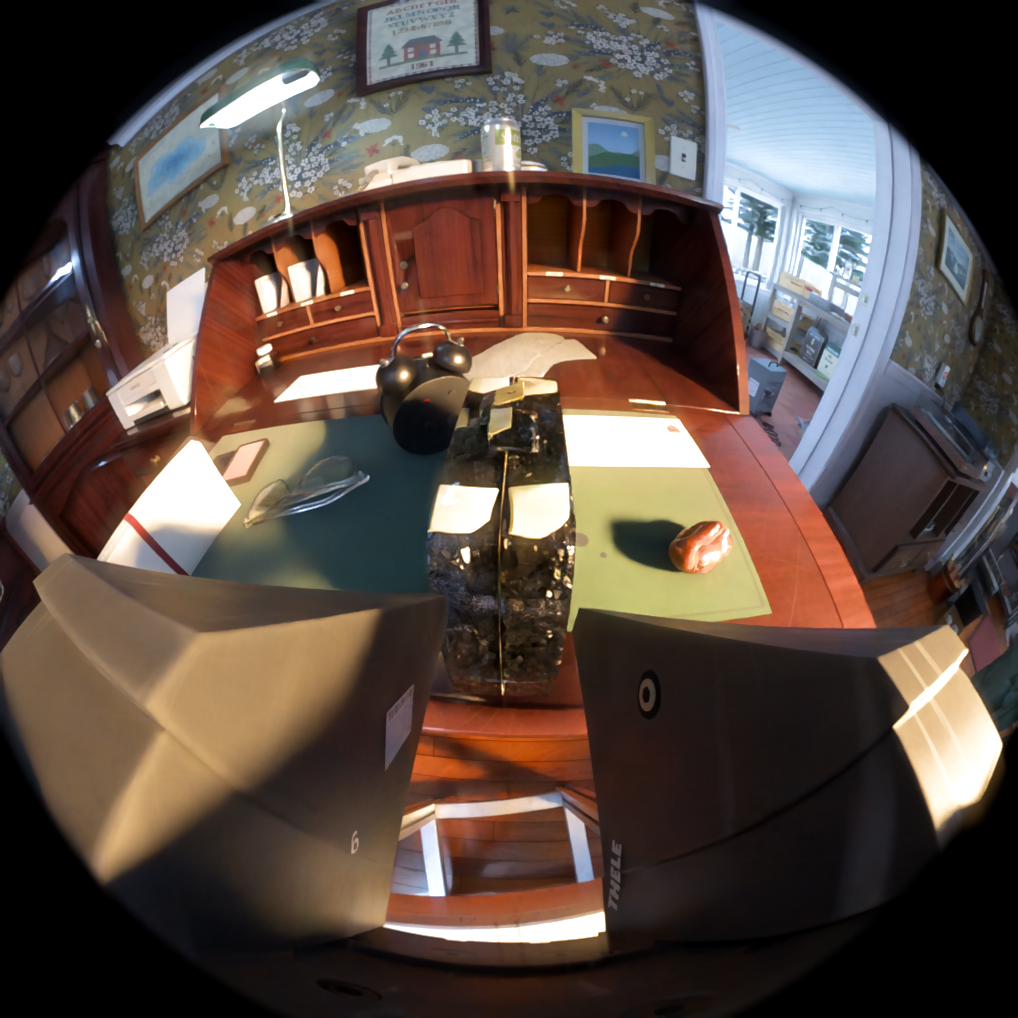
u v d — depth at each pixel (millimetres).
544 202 515
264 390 492
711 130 292
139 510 166
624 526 257
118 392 448
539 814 619
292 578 229
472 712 170
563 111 343
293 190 445
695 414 376
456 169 330
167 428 518
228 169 316
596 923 65
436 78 258
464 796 655
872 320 581
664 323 547
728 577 220
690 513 264
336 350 587
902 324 467
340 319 552
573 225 490
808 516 258
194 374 398
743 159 1432
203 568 232
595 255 605
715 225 325
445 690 179
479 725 165
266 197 435
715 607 205
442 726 164
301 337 571
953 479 392
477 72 249
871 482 850
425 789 664
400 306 544
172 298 521
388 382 241
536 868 514
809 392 2300
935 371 504
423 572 233
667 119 310
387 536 256
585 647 86
